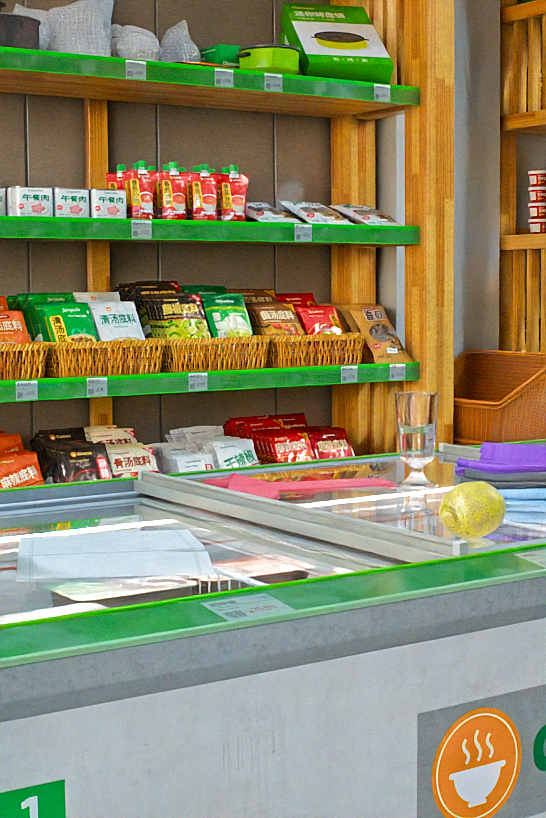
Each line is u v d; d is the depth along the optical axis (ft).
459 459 6.673
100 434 11.957
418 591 4.776
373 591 4.744
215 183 11.706
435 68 12.688
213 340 11.662
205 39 13.134
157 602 4.459
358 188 13.792
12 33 10.561
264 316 12.400
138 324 11.626
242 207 11.830
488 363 14.211
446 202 12.875
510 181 14.938
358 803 4.781
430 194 12.759
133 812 4.274
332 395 14.214
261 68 11.938
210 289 12.420
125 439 12.033
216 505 6.689
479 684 5.064
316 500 7.972
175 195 11.460
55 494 7.177
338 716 4.703
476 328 14.547
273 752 4.560
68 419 12.614
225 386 11.771
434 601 4.780
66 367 10.947
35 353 10.769
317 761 4.666
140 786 4.282
